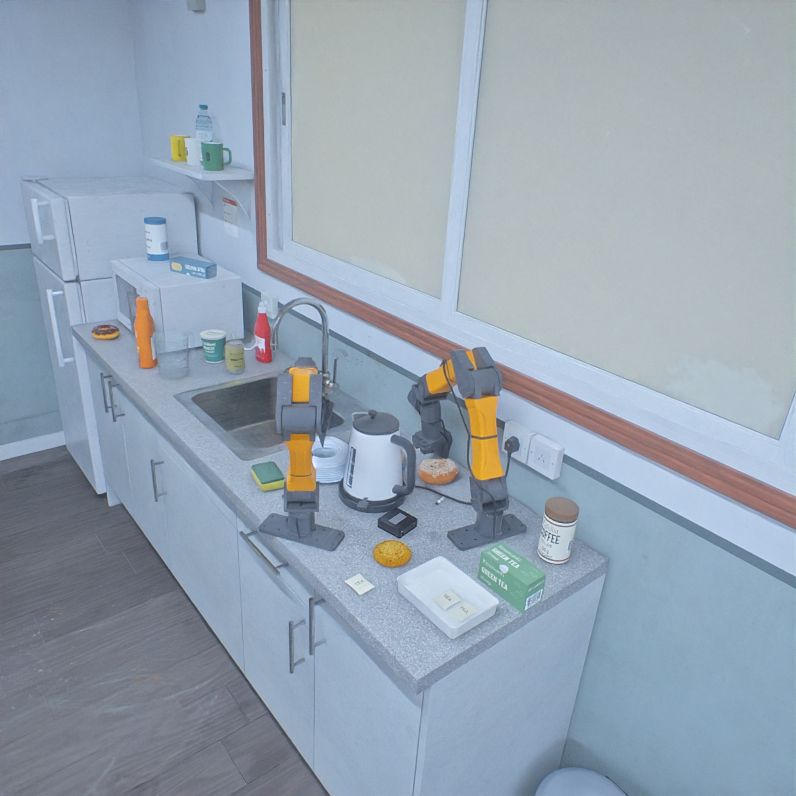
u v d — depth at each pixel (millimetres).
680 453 1363
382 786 1519
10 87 2906
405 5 1787
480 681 1376
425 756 1343
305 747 1845
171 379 2332
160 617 2526
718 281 1264
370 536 1592
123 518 3068
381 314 2062
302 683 1756
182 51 2751
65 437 3468
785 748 1344
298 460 1419
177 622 2509
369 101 1991
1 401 3353
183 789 1925
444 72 1732
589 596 1575
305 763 2023
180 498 2233
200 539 2163
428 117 1814
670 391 1395
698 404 1352
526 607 1388
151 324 2359
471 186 1702
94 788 1911
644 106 1300
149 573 2743
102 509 3120
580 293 1516
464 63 1615
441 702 1302
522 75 1505
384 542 1552
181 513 2263
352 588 1423
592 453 1558
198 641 2431
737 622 1364
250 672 2071
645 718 1614
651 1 1244
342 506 1697
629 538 1530
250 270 2718
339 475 1788
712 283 1274
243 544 1866
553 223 1530
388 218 2046
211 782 1950
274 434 2367
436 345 1884
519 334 1688
